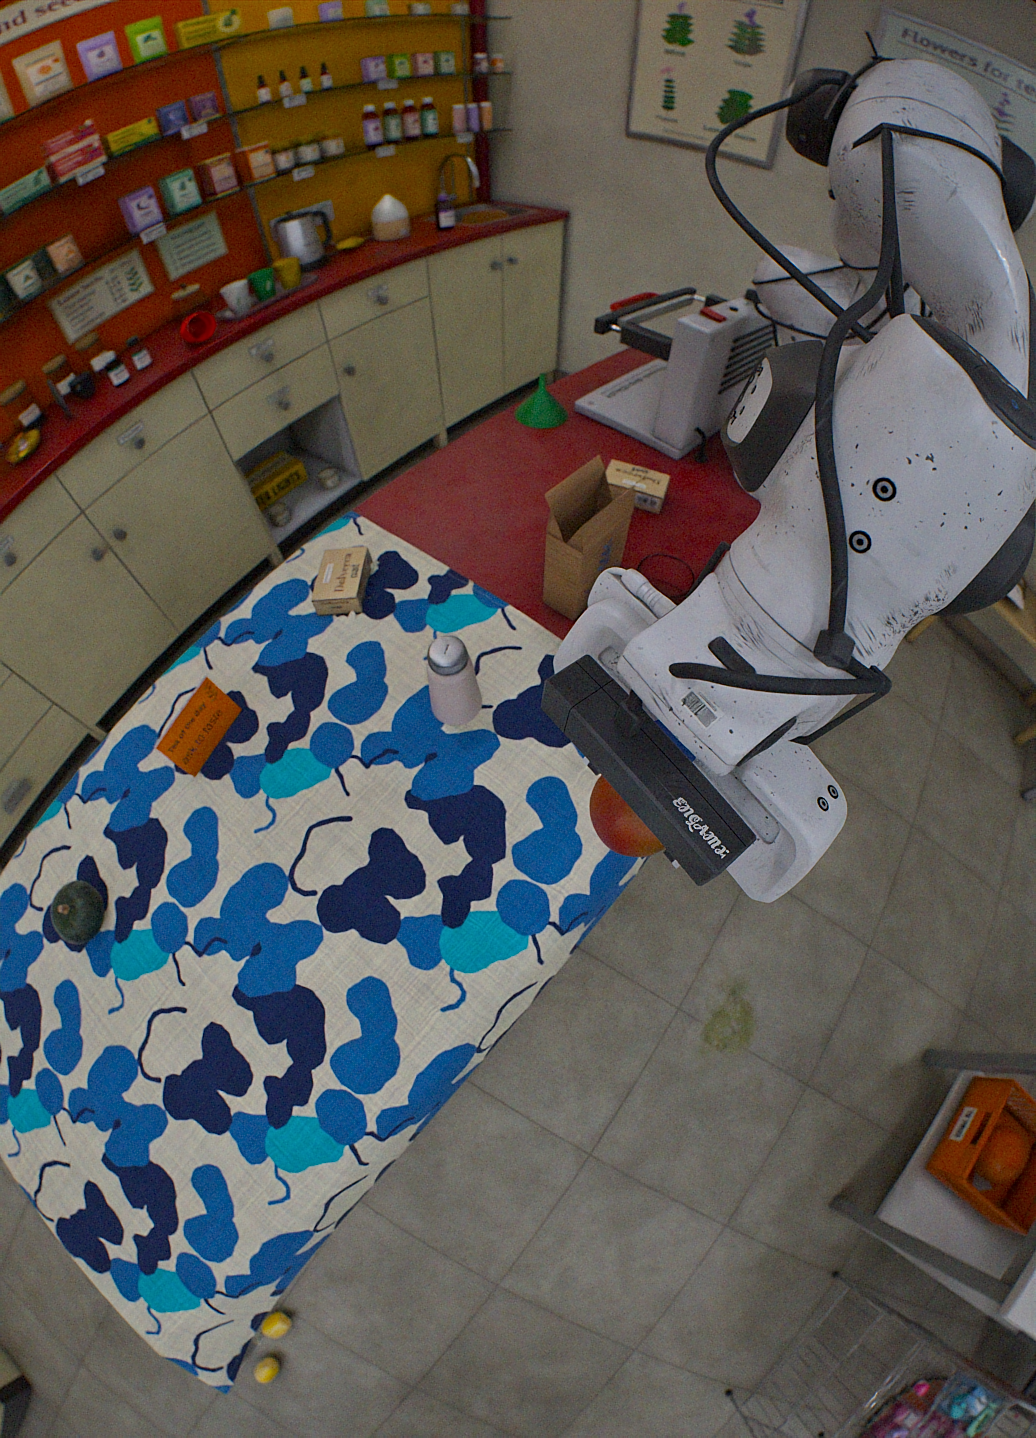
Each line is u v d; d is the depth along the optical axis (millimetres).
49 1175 465
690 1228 1258
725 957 1450
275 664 633
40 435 854
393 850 572
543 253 1395
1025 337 139
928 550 140
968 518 125
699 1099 1352
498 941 544
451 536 687
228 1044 518
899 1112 1321
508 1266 1236
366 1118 499
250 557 1641
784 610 188
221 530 1464
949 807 1567
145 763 601
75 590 1172
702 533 693
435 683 535
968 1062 1152
